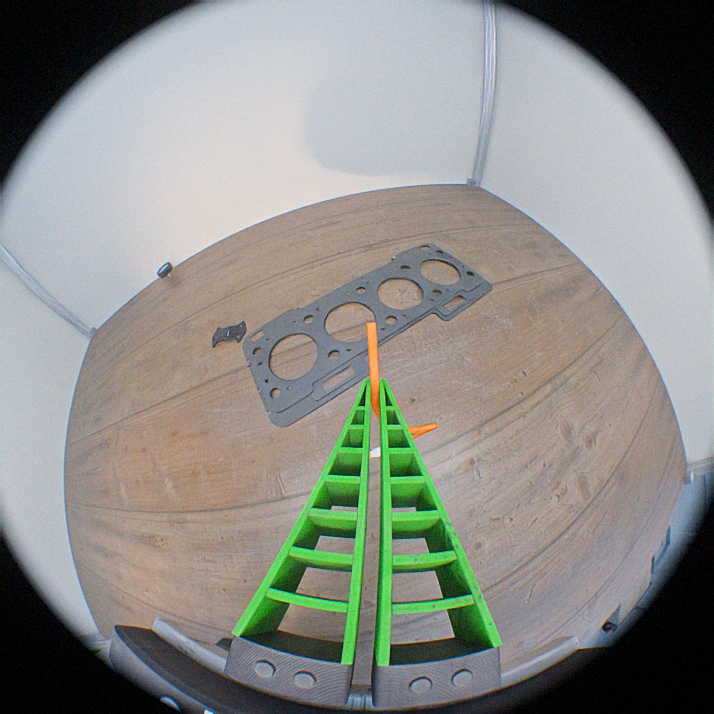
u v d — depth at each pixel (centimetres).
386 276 34.5
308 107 29.7
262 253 45.5
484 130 36.6
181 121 19.8
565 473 16.4
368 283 35.2
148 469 23.5
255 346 31.1
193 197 40.1
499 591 11.3
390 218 46.3
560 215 34.3
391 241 40.9
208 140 28.3
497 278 32.9
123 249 38.9
